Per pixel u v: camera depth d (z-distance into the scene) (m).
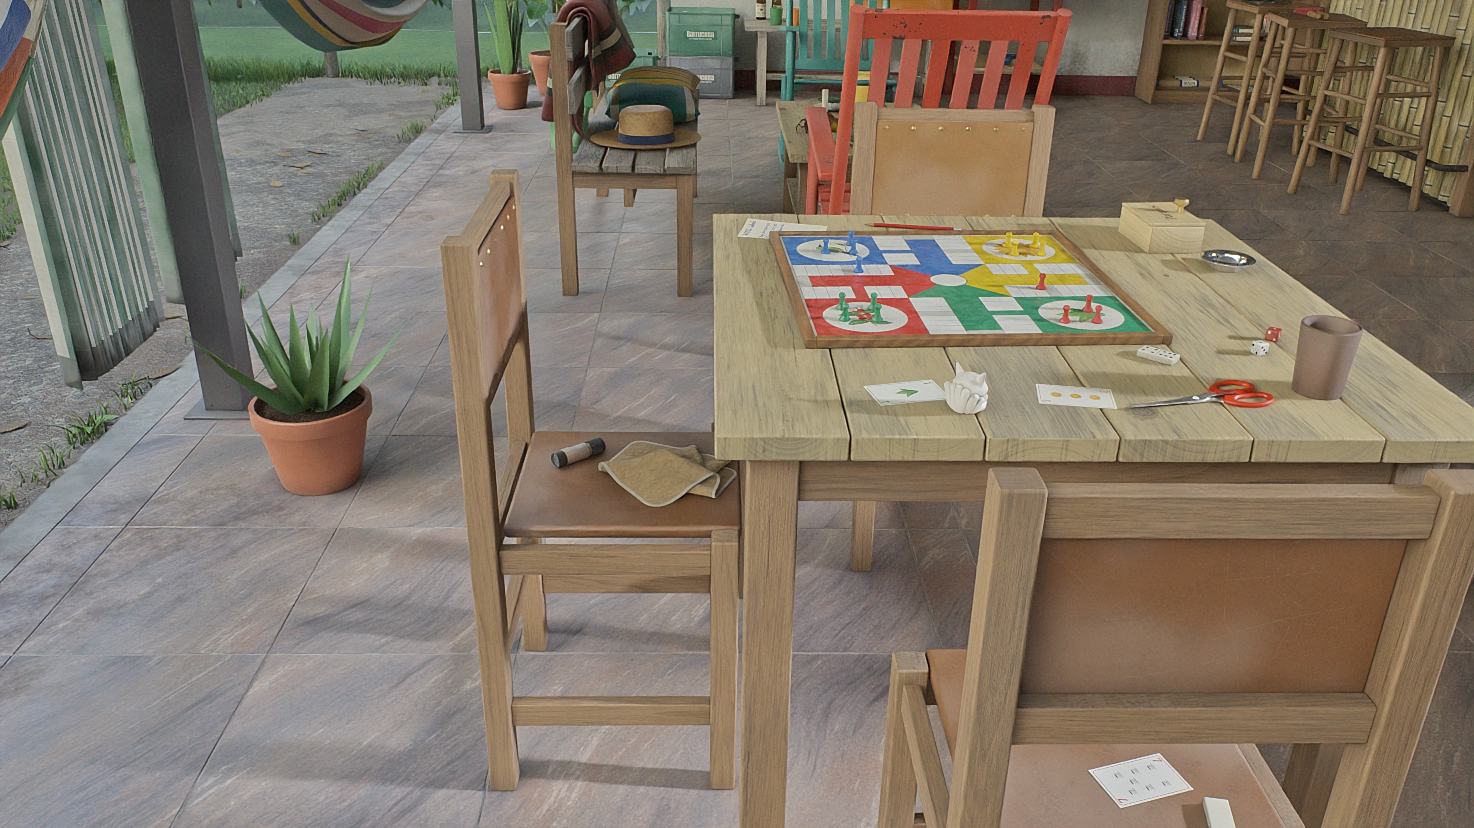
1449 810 1.850
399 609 2.285
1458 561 0.962
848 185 3.517
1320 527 0.955
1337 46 5.067
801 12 5.620
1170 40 7.207
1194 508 0.944
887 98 5.647
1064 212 5.010
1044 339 1.550
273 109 6.662
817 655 2.179
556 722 1.803
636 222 4.743
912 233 1.969
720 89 7.195
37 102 2.391
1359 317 3.897
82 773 1.864
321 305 3.805
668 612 2.294
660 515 1.729
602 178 3.777
